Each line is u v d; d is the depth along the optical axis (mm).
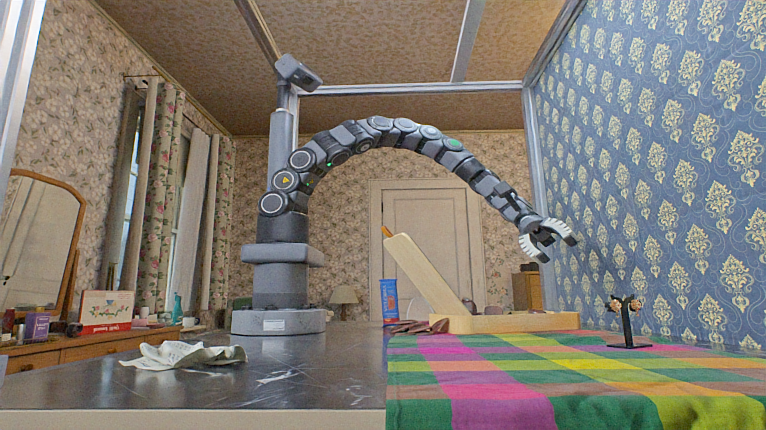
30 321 1335
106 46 2407
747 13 478
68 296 1967
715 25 526
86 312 1694
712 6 530
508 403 246
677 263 613
